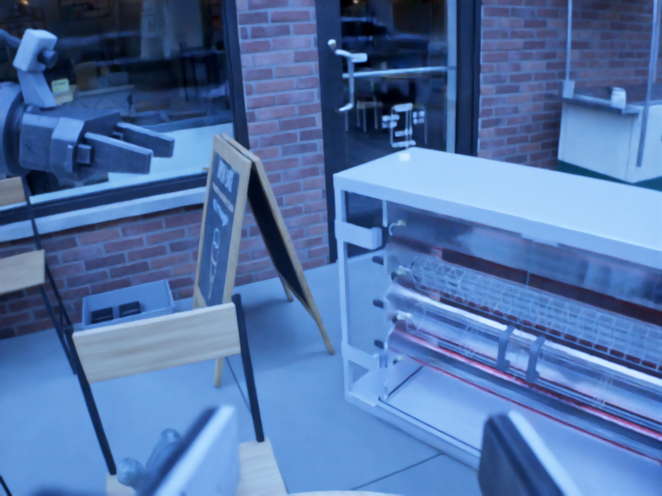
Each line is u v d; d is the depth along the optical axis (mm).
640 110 2653
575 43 3223
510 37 3002
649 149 2795
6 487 895
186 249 2658
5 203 2155
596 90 3055
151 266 2612
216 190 2171
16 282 1970
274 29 2443
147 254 2580
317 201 2870
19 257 2204
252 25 2397
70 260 2426
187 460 96
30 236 2306
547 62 3182
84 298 2461
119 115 508
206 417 118
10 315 2387
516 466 96
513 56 3057
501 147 3265
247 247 2795
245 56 2434
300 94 2614
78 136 415
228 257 1950
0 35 424
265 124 2596
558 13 3083
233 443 124
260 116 2571
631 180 2816
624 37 3393
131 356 1016
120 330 988
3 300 2346
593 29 3251
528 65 3129
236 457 126
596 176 3053
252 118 2558
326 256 3018
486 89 3060
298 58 2543
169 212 2554
